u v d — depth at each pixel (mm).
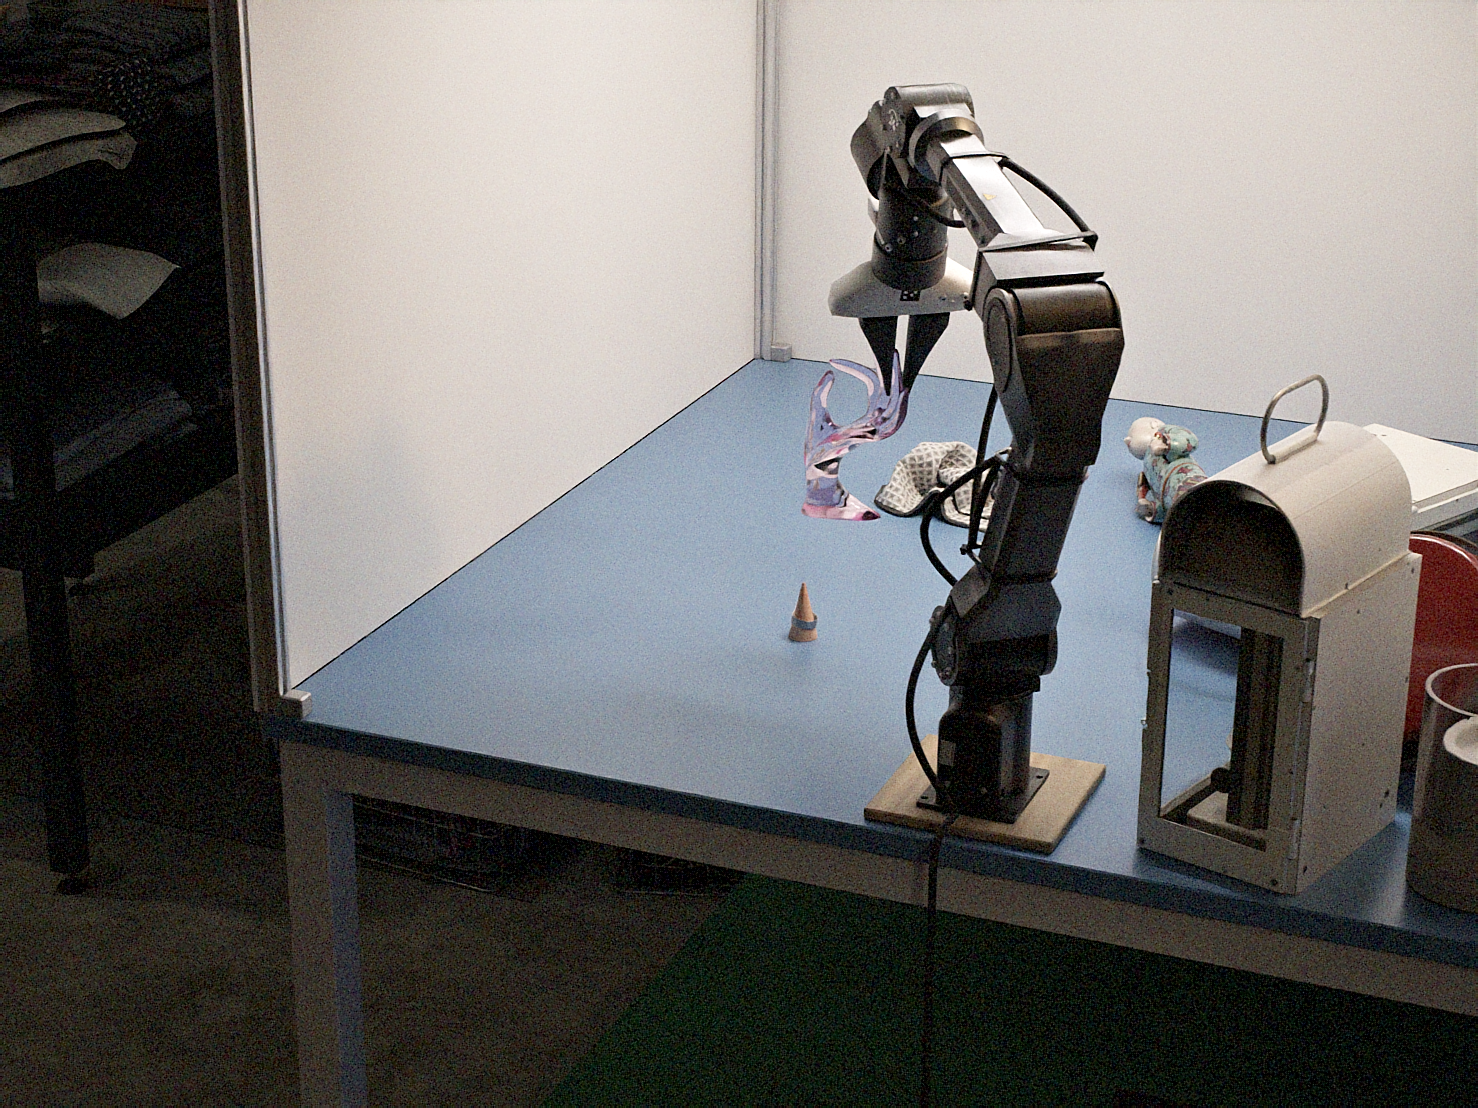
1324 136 2926
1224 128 2964
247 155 2151
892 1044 3088
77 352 3690
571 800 2252
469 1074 3467
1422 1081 3020
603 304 2845
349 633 2456
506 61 2569
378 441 2452
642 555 2669
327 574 2404
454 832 3880
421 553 2559
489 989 3660
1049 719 2324
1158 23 2953
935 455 2797
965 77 3057
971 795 2126
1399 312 2959
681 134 2963
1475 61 2840
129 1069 3476
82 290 3704
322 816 2358
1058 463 1968
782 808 2169
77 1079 3454
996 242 1979
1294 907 2023
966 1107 2971
